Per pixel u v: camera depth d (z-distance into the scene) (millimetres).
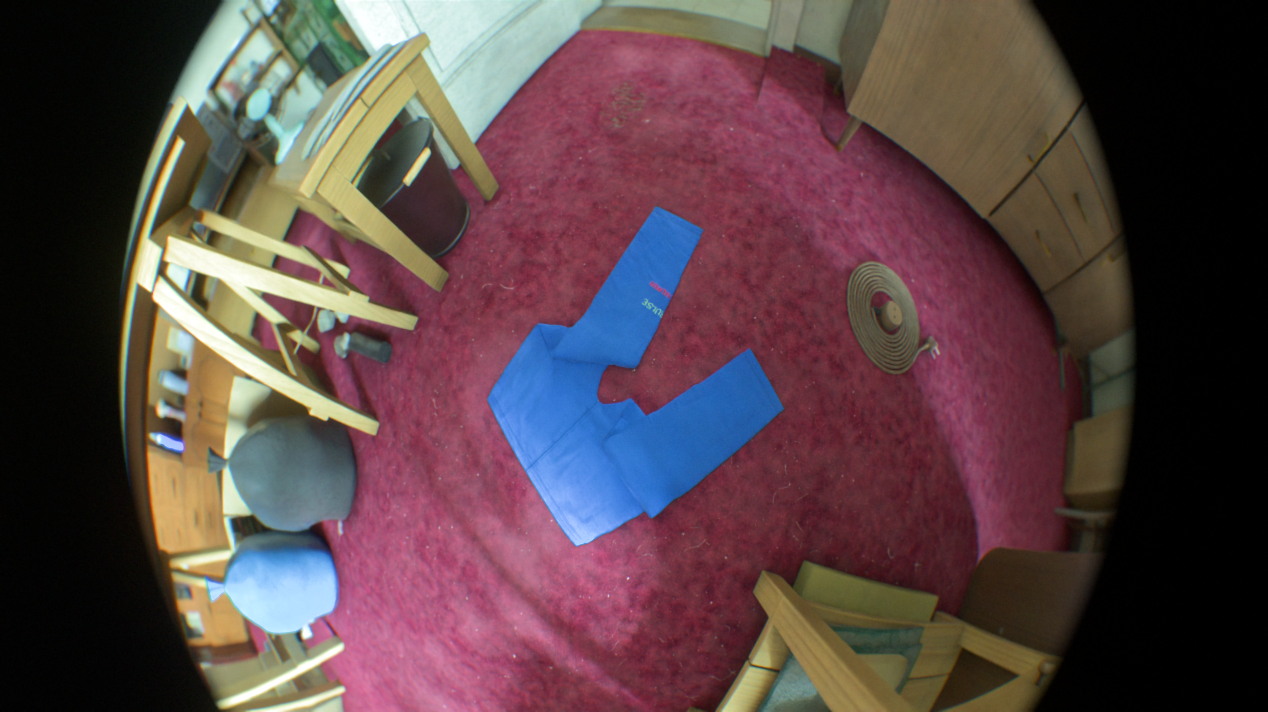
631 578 490
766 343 562
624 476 521
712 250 622
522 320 635
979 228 546
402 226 545
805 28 617
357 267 780
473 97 716
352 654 460
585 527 519
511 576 510
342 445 566
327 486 468
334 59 599
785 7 582
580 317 619
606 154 724
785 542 470
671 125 729
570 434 563
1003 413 411
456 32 529
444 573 521
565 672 449
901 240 576
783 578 453
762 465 511
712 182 665
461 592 508
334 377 687
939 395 475
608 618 474
